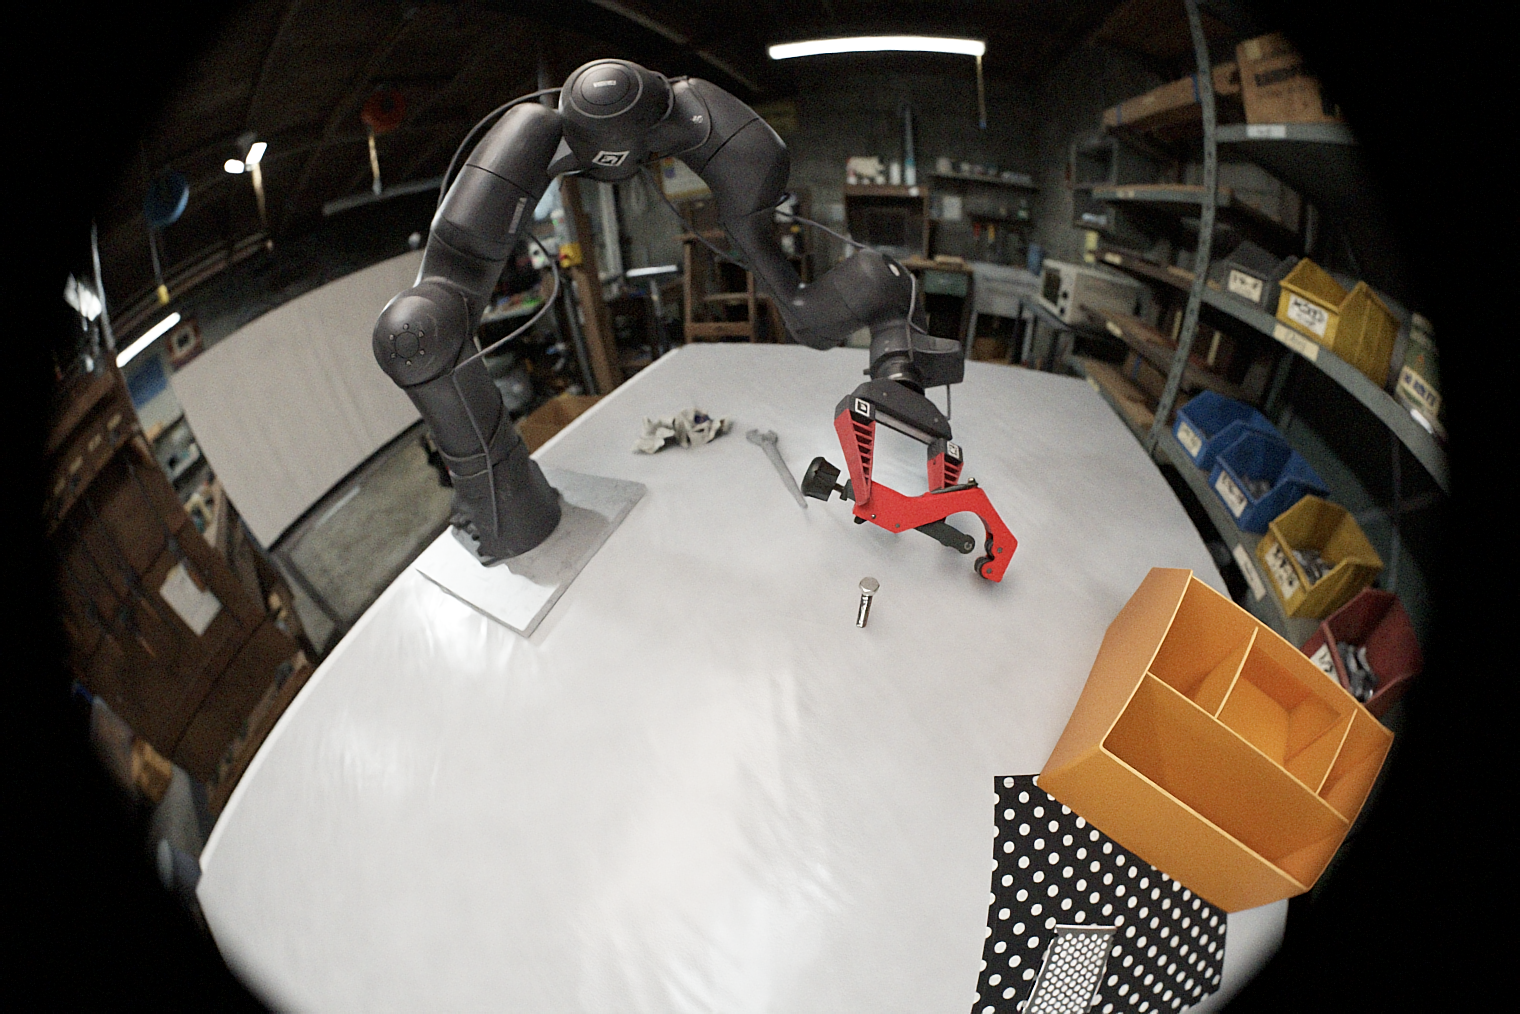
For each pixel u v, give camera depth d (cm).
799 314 52.9
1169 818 11.8
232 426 53.3
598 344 203.3
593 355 209.2
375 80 74.2
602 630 43.8
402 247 319.2
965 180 232.3
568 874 22.0
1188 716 14.4
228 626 49.1
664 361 119.2
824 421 78.4
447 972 11.0
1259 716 12.2
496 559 51.7
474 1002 9.3
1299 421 32.9
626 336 412.1
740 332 152.4
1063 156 149.8
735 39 118.6
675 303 395.3
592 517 58.3
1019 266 250.8
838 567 48.5
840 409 43.7
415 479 239.4
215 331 136.1
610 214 344.0
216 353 43.4
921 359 47.0
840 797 27.3
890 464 64.8
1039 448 64.5
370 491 235.6
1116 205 80.3
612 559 53.2
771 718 34.1
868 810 25.9
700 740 32.8
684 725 34.1
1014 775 25.1
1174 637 19.2
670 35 114.0
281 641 67.5
